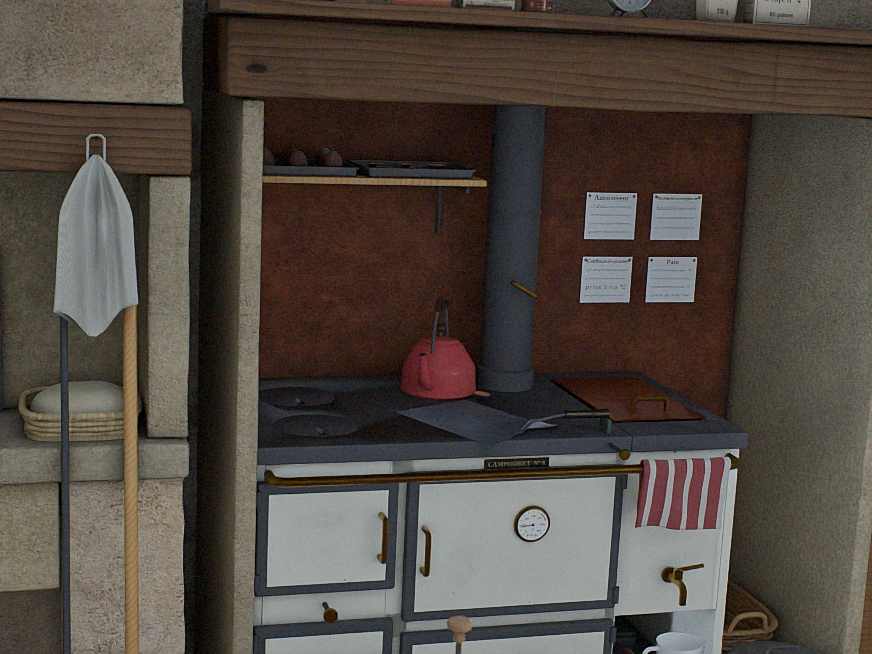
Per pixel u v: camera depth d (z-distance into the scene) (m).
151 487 3.054
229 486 3.191
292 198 3.750
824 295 3.694
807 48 3.230
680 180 4.035
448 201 3.865
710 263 4.112
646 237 4.042
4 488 2.973
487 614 3.365
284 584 3.210
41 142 2.834
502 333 3.746
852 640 3.621
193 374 3.786
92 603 3.075
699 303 4.129
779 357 3.919
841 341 3.617
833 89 3.268
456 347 3.675
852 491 3.577
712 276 4.122
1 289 3.153
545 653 3.424
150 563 3.086
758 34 3.034
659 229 4.044
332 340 3.857
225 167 3.203
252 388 3.071
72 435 2.991
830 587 3.680
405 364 3.691
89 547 3.045
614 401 3.689
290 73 2.931
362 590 3.270
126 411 2.952
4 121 2.808
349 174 3.516
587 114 3.921
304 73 2.939
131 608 2.976
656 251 4.059
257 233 3.006
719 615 3.570
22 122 2.817
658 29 2.972
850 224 3.571
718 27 3.006
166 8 2.866
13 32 2.793
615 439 3.371
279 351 3.823
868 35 3.103
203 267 3.636
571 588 3.407
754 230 4.046
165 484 3.064
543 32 3.062
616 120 3.948
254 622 3.242
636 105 3.144
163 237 2.947
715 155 4.048
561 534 3.371
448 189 3.858
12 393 3.204
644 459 3.335
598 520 3.390
